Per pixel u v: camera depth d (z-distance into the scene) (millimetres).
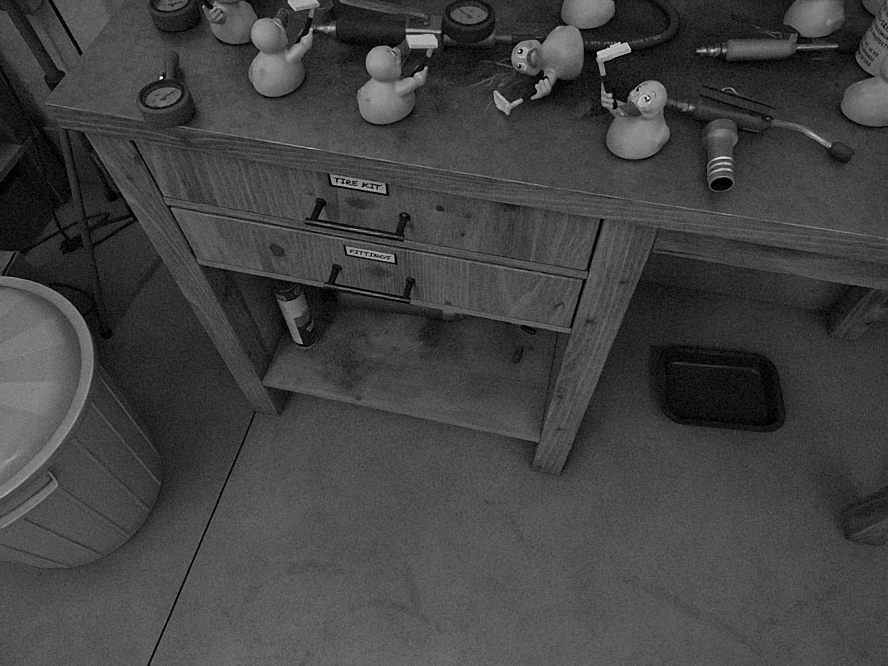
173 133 787
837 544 1405
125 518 1350
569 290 899
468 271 914
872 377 1607
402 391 1395
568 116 776
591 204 730
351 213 865
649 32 854
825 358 1635
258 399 1496
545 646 1306
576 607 1342
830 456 1505
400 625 1327
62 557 1301
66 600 1359
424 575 1376
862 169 727
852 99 755
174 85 775
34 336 1092
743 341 1661
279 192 862
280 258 992
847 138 752
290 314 1330
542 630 1321
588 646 1306
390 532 1422
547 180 724
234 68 824
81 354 1106
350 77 814
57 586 1373
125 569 1389
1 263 1382
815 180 720
